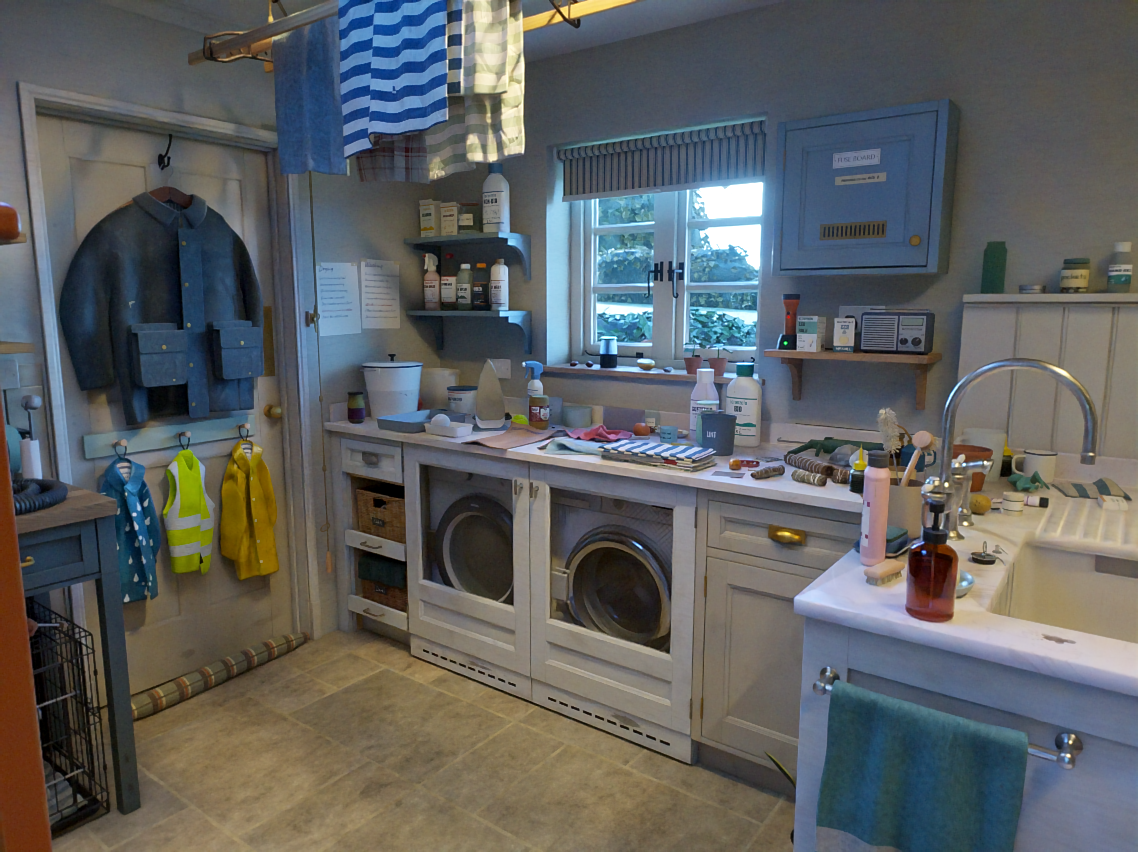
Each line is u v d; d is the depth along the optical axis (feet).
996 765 3.615
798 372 8.641
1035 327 7.172
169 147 8.705
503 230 10.524
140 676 9.190
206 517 9.426
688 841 6.705
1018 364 4.682
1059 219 7.123
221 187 9.485
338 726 8.525
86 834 6.789
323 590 10.807
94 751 8.047
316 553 10.574
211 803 7.211
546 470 8.390
